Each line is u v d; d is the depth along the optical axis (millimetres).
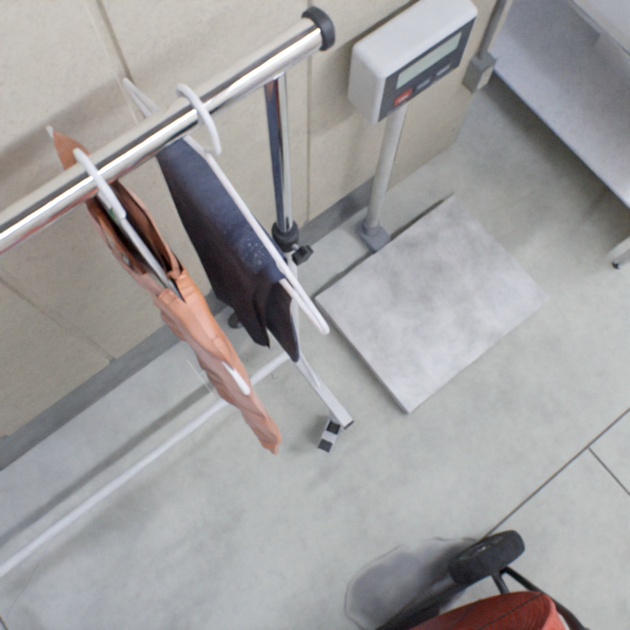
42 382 1580
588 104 1987
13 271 1136
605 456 1902
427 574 1804
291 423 1923
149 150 597
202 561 1810
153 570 1803
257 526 1838
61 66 845
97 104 943
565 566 1813
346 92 1412
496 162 2182
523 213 2128
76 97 905
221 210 790
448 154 2190
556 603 1389
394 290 1978
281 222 965
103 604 1776
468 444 1909
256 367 1972
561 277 2064
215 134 616
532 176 2168
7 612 1769
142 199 1222
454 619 1525
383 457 1896
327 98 1378
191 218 964
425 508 1856
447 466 1890
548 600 1324
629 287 2055
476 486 1874
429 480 1878
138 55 919
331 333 2005
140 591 1787
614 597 1790
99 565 1805
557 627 1233
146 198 1228
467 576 1641
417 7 1208
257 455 1896
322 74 1286
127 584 1792
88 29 826
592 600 1788
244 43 1051
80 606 1775
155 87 996
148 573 1800
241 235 781
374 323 1947
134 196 675
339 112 1466
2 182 944
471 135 2212
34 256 1142
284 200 897
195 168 807
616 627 1768
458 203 2064
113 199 593
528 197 2145
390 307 1962
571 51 2043
